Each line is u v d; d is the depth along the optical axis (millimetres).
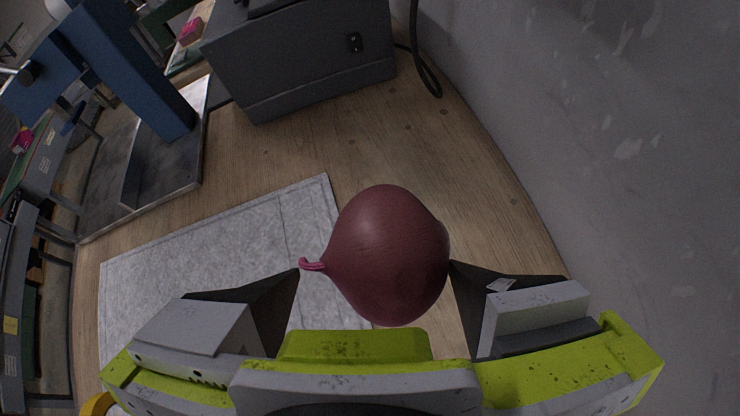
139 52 298
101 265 353
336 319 263
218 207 355
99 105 2491
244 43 279
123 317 301
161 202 377
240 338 83
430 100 371
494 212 284
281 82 345
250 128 412
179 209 369
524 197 284
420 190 312
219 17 293
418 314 127
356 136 363
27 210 742
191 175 374
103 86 2311
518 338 74
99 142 1830
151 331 74
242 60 297
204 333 76
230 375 61
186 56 587
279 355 56
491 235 274
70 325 314
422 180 317
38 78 194
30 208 763
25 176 732
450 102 363
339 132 372
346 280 132
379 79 387
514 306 76
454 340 236
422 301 123
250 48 287
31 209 769
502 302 79
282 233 316
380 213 130
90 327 306
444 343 237
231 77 312
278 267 298
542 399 51
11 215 657
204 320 82
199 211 359
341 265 133
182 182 373
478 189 299
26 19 1198
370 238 126
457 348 232
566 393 50
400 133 353
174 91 386
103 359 274
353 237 130
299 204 329
